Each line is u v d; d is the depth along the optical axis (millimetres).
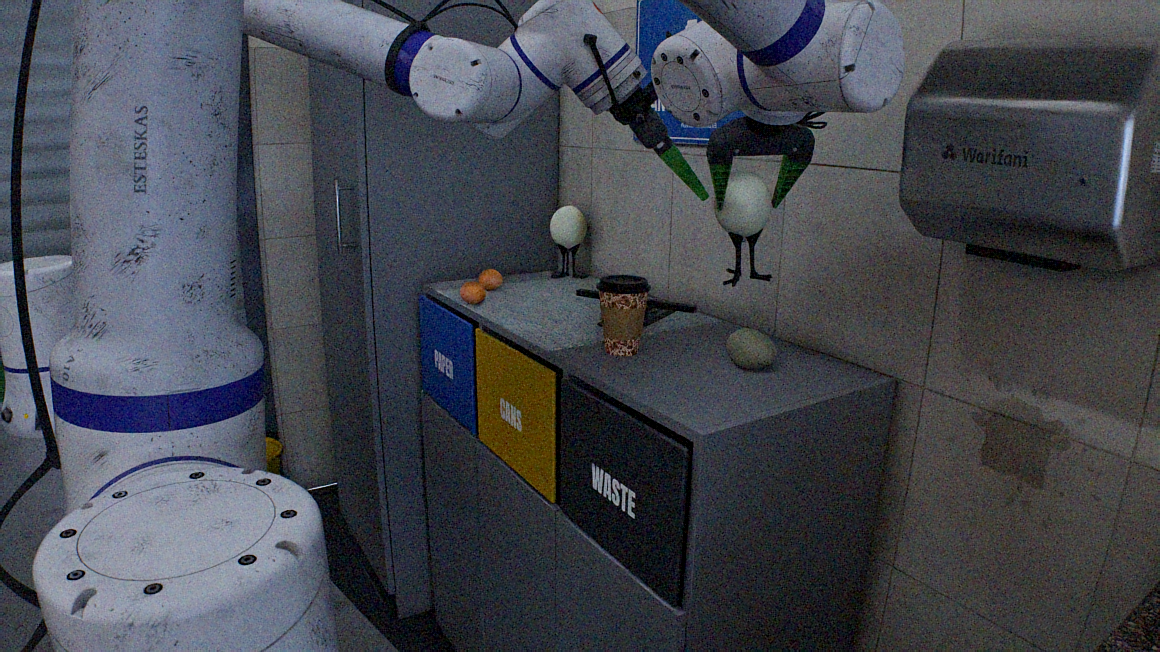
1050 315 840
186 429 466
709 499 880
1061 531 851
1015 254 758
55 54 1779
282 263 2287
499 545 1383
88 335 453
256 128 2146
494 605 1453
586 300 1480
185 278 465
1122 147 601
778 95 662
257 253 2228
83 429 445
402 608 1841
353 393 1822
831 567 1071
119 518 370
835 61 588
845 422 999
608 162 1616
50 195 1860
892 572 1092
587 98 976
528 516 1250
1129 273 751
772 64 615
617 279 1140
